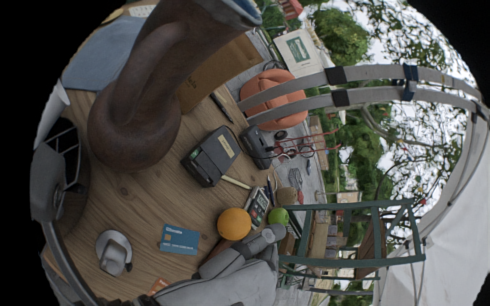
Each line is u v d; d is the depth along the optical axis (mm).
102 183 101
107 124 60
